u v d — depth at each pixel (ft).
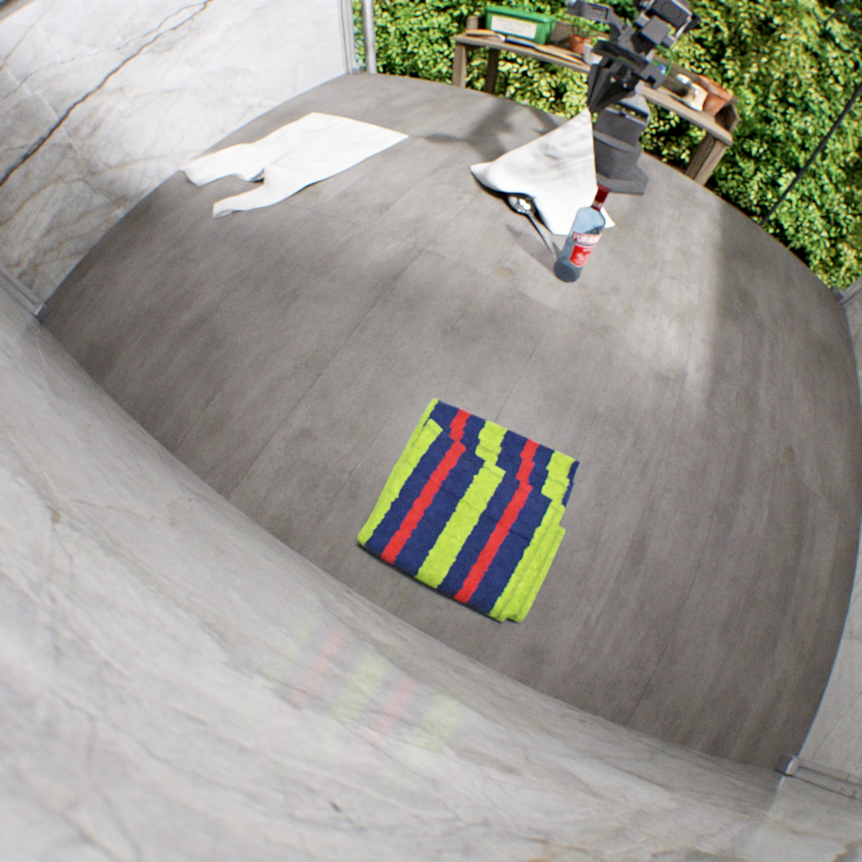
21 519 0.202
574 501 1.268
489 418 1.354
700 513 1.259
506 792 0.290
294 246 1.613
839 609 1.097
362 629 0.729
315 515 1.233
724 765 0.771
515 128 2.080
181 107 1.576
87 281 1.597
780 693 0.997
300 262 1.578
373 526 1.161
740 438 1.365
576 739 0.621
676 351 1.487
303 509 1.238
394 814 0.191
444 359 1.424
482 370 1.414
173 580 0.362
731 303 1.625
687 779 0.519
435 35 5.506
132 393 1.361
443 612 1.148
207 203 1.764
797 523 1.244
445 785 0.264
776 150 4.224
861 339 1.563
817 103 2.596
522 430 1.343
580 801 0.314
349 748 0.260
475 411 1.361
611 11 0.671
